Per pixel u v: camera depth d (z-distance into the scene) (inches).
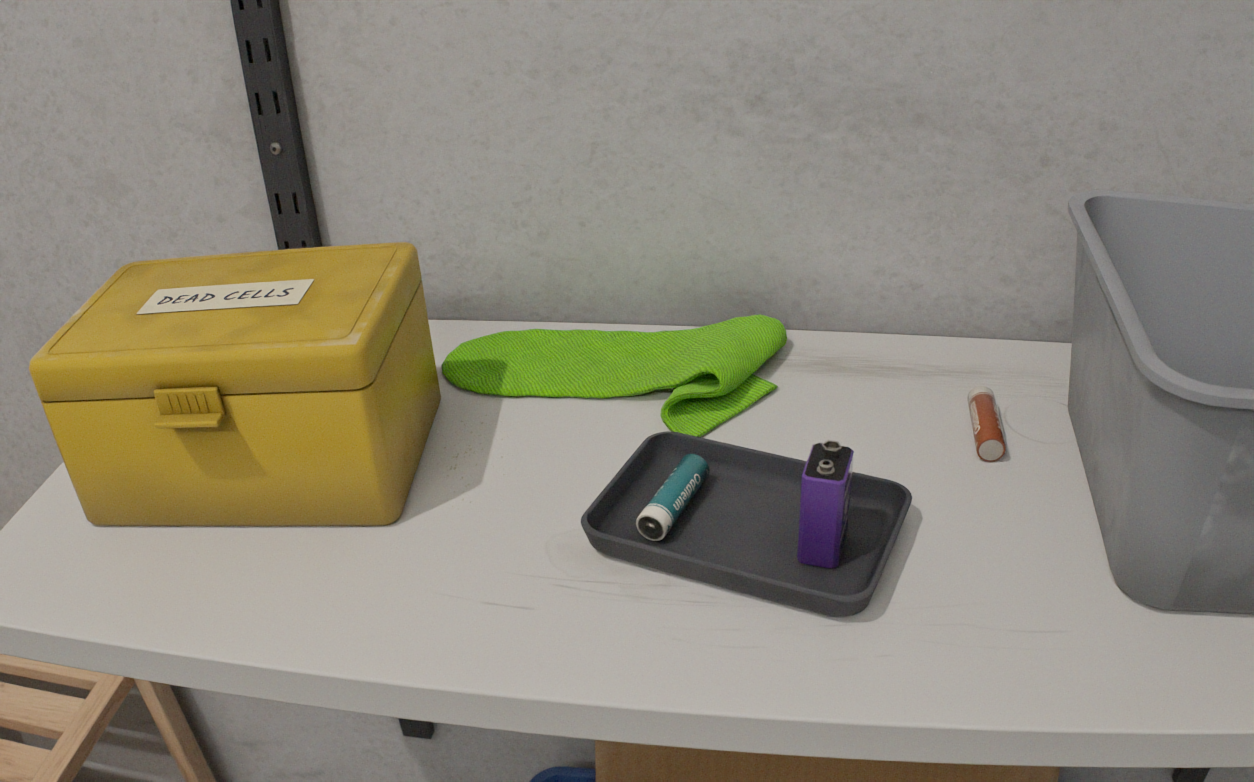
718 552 17.64
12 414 30.08
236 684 16.35
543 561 17.85
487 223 24.07
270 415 17.48
